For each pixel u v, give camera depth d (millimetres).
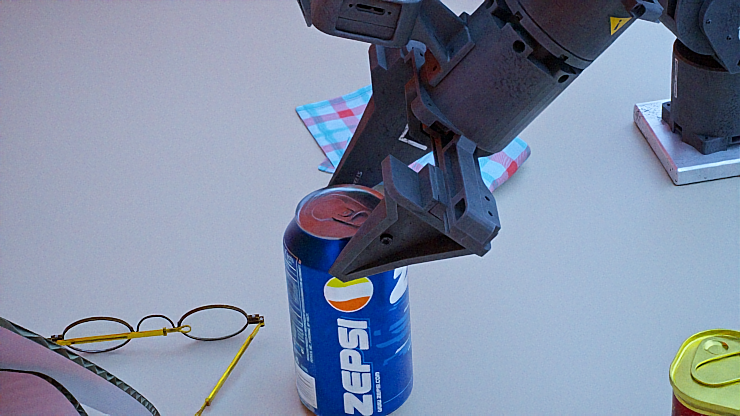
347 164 938
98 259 1104
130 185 1172
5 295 1078
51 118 1249
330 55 1301
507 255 1083
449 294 1054
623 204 1122
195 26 1350
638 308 1033
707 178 1135
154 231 1126
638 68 1261
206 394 991
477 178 861
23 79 1297
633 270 1064
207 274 1084
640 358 995
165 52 1319
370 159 938
